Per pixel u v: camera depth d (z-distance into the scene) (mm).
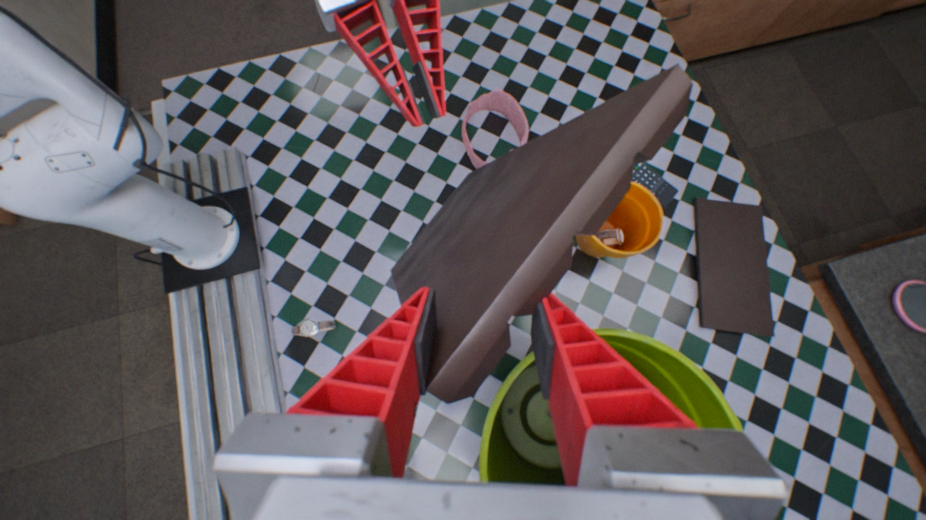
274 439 63
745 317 673
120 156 410
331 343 669
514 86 821
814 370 667
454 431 633
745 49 1838
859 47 1850
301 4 1880
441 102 206
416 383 105
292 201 742
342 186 752
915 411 704
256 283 659
